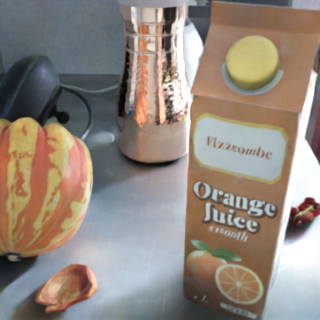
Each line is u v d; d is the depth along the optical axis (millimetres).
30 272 381
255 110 247
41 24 848
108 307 348
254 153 260
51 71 559
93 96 731
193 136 273
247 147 260
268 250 291
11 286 368
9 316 341
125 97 509
